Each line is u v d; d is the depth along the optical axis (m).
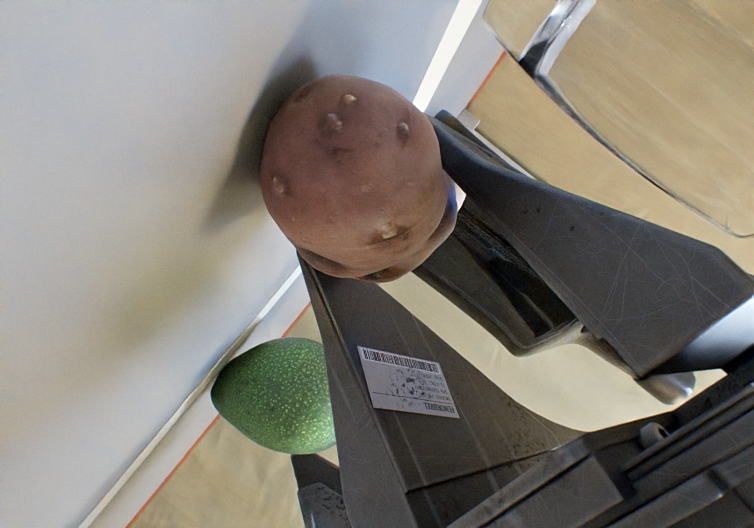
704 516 0.085
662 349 0.078
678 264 0.078
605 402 0.716
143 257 0.090
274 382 0.270
